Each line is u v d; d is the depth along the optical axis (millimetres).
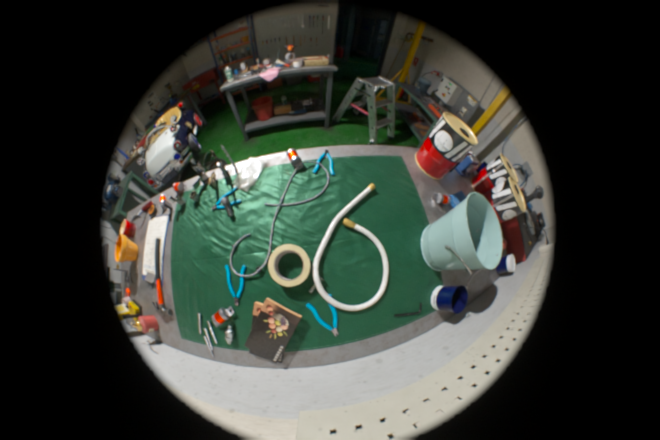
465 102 961
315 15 841
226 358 313
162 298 329
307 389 228
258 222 458
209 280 391
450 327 332
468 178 596
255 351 312
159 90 675
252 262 422
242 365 314
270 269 384
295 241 448
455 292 378
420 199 519
